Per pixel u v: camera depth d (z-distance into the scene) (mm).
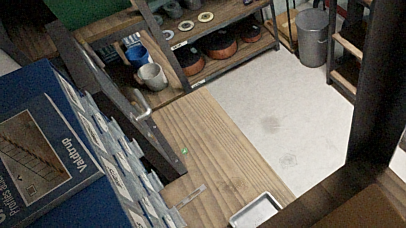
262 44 2646
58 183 395
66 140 428
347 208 130
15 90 491
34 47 959
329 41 2184
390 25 178
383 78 222
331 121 2382
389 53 201
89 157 413
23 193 388
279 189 1108
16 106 475
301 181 2131
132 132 860
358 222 127
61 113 463
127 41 1450
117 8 1031
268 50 2784
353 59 2503
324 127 2355
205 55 2588
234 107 2463
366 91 220
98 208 390
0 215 374
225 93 2537
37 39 977
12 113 452
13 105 476
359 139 282
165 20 2220
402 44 195
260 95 2521
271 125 2370
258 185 1117
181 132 1237
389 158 293
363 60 190
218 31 2575
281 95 2519
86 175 400
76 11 964
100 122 597
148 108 938
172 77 1415
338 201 283
